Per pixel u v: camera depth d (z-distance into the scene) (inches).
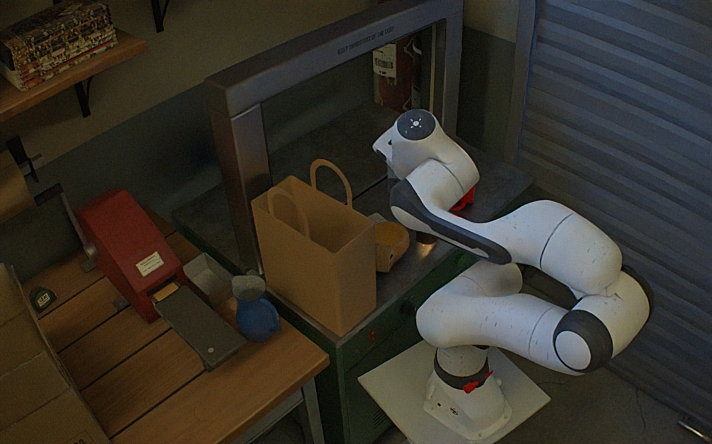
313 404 57.77
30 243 59.07
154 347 53.56
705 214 62.50
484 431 51.32
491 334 42.14
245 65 49.26
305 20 74.60
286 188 55.23
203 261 60.06
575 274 34.31
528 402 53.71
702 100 56.24
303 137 78.97
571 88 68.79
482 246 37.82
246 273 60.64
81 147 59.16
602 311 33.57
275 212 55.54
